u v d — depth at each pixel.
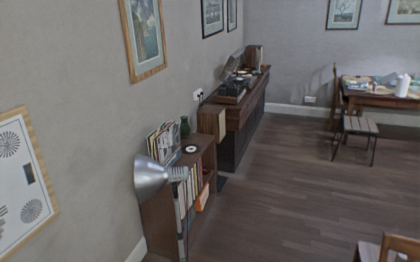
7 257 1.208
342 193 2.887
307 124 4.409
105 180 1.772
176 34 2.447
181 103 2.689
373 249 1.725
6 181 1.168
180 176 1.173
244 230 2.500
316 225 2.511
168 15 2.285
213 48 3.354
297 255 2.237
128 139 1.954
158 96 2.273
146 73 2.033
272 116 4.758
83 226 1.634
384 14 3.780
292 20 4.238
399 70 3.962
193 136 2.602
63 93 1.404
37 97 1.273
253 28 4.500
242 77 3.596
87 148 1.597
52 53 1.322
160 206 2.068
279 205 2.770
